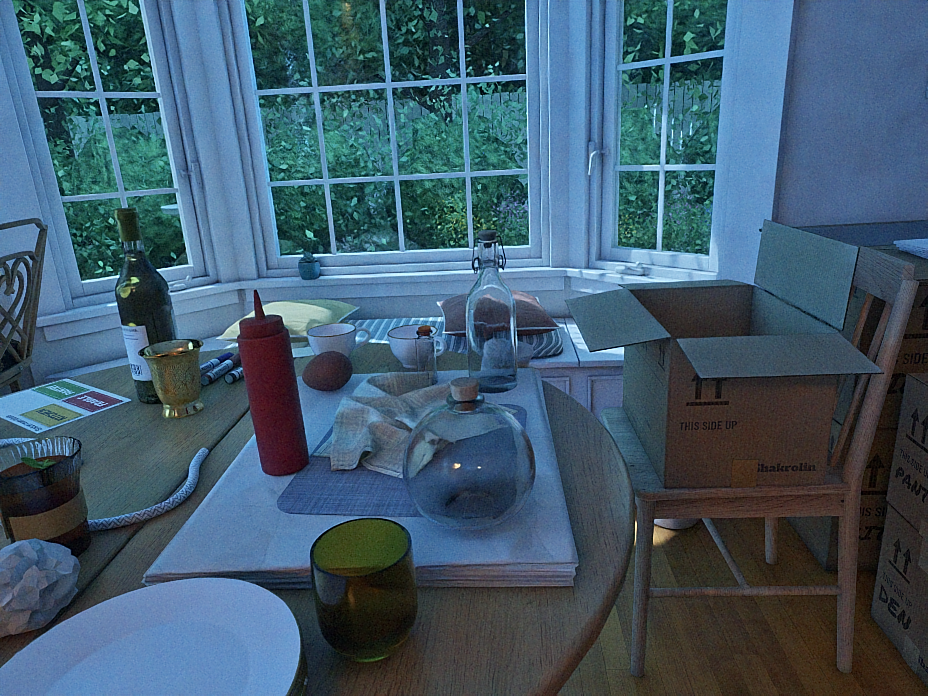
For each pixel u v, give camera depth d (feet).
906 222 6.069
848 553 4.348
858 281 4.370
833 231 5.842
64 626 1.621
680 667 4.756
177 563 1.953
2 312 6.020
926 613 4.464
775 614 5.218
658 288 5.186
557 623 1.730
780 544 6.065
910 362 5.045
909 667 4.675
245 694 1.431
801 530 6.107
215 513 2.207
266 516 2.171
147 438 2.995
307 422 2.889
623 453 4.733
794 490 4.206
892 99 5.989
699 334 5.287
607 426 5.191
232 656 1.543
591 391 7.011
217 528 2.119
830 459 4.414
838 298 3.923
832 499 4.253
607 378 6.952
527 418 2.805
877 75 5.936
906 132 6.067
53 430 3.144
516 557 1.889
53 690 1.480
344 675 1.602
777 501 4.274
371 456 2.502
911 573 4.612
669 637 5.036
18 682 1.477
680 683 4.622
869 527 5.525
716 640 4.986
